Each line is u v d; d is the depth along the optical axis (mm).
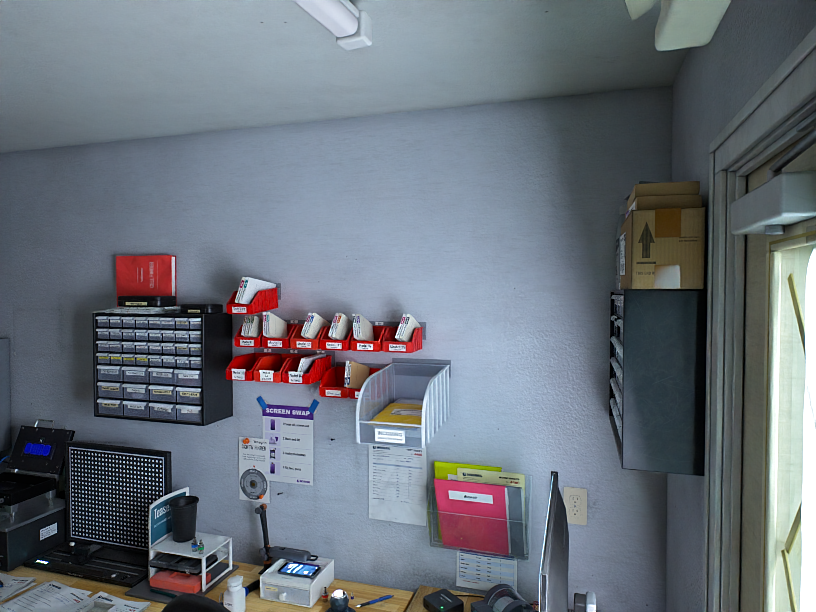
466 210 1828
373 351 1792
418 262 1882
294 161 2013
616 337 1565
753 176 968
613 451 1709
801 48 641
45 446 2243
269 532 2082
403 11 1207
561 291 1744
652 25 1269
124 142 2239
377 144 1915
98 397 2105
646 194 1150
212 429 2147
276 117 1943
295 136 2009
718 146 1029
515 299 1787
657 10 1201
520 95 1722
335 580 1931
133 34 1317
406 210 1890
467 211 1827
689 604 1327
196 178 2140
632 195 1231
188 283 2163
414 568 1913
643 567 1692
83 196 2309
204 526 2169
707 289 1094
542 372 1768
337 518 1996
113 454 2104
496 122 1792
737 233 881
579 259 1725
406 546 1920
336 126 1960
